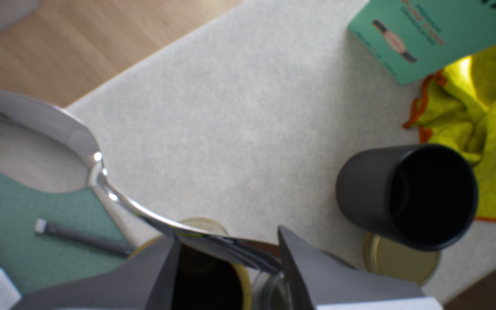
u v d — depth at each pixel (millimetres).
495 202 301
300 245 115
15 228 248
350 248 284
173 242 116
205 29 266
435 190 235
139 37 1121
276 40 274
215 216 268
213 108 267
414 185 262
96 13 1099
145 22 1123
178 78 263
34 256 250
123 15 1112
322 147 280
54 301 76
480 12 180
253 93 272
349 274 93
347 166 253
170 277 110
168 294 106
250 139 272
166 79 262
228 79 269
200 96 266
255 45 271
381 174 194
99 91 255
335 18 281
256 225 273
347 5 282
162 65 261
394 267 278
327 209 281
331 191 281
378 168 202
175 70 263
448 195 220
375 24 247
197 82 265
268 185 274
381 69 287
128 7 1114
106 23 1104
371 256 273
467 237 300
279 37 274
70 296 78
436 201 233
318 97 279
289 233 127
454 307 1295
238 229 271
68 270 253
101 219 257
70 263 253
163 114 262
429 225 225
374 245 273
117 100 257
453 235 196
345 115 283
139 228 260
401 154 190
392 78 288
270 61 273
